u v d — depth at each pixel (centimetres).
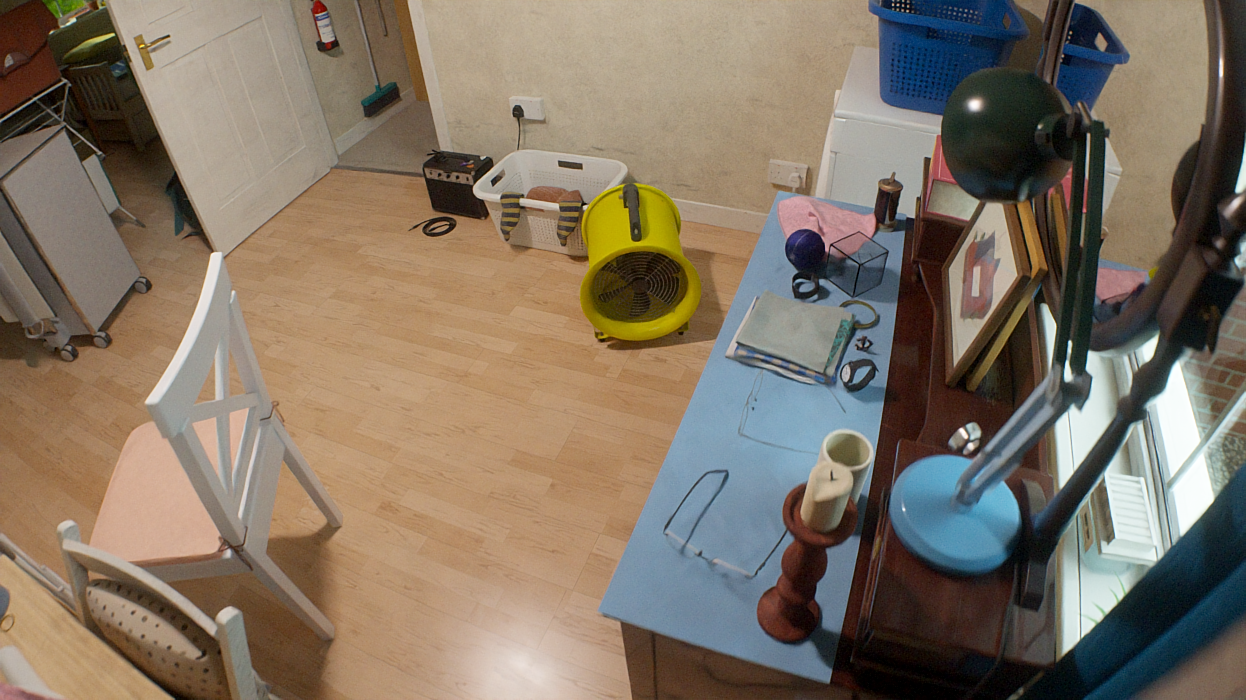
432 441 201.7
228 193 280.6
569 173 276.7
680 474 92.9
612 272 207.1
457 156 279.9
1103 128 42.4
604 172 270.1
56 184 215.0
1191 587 43.7
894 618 60.3
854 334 110.9
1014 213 87.2
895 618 60.3
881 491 88.5
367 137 368.9
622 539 174.1
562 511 181.4
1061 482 104.7
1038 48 179.4
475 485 189.1
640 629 83.3
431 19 255.2
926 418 90.0
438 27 256.9
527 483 188.8
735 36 218.2
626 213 214.0
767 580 80.4
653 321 221.8
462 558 172.2
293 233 297.3
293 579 168.6
